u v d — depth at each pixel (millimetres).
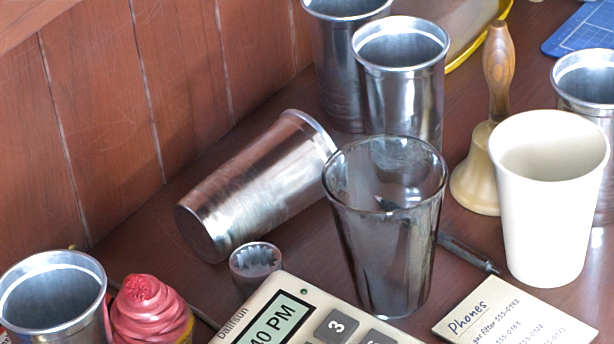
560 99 1007
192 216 1049
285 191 1067
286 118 1090
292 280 977
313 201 1098
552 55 1250
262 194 1058
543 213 971
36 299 936
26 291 926
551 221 976
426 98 1067
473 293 1030
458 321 1011
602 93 1060
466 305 1022
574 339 987
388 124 1083
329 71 1146
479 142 1081
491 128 1078
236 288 1017
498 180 984
